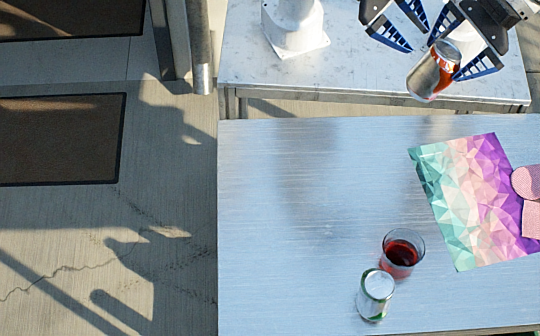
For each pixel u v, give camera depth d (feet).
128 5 9.360
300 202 4.446
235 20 5.240
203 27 7.530
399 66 4.991
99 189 7.709
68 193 7.675
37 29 9.108
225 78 4.909
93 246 7.305
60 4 9.383
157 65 8.758
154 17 7.662
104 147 8.010
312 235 4.312
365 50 5.076
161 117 8.287
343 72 4.951
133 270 7.154
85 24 9.154
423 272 4.170
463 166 4.610
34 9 9.331
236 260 4.211
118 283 7.068
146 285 7.061
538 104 8.467
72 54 8.869
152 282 7.081
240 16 5.265
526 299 4.064
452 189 4.507
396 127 4.791
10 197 7.636
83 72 8.691
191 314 6.889
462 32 4.830
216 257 7.251
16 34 9.058
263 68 4.965
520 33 9.176
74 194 7.668
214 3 7.578
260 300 4.064
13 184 7.725
